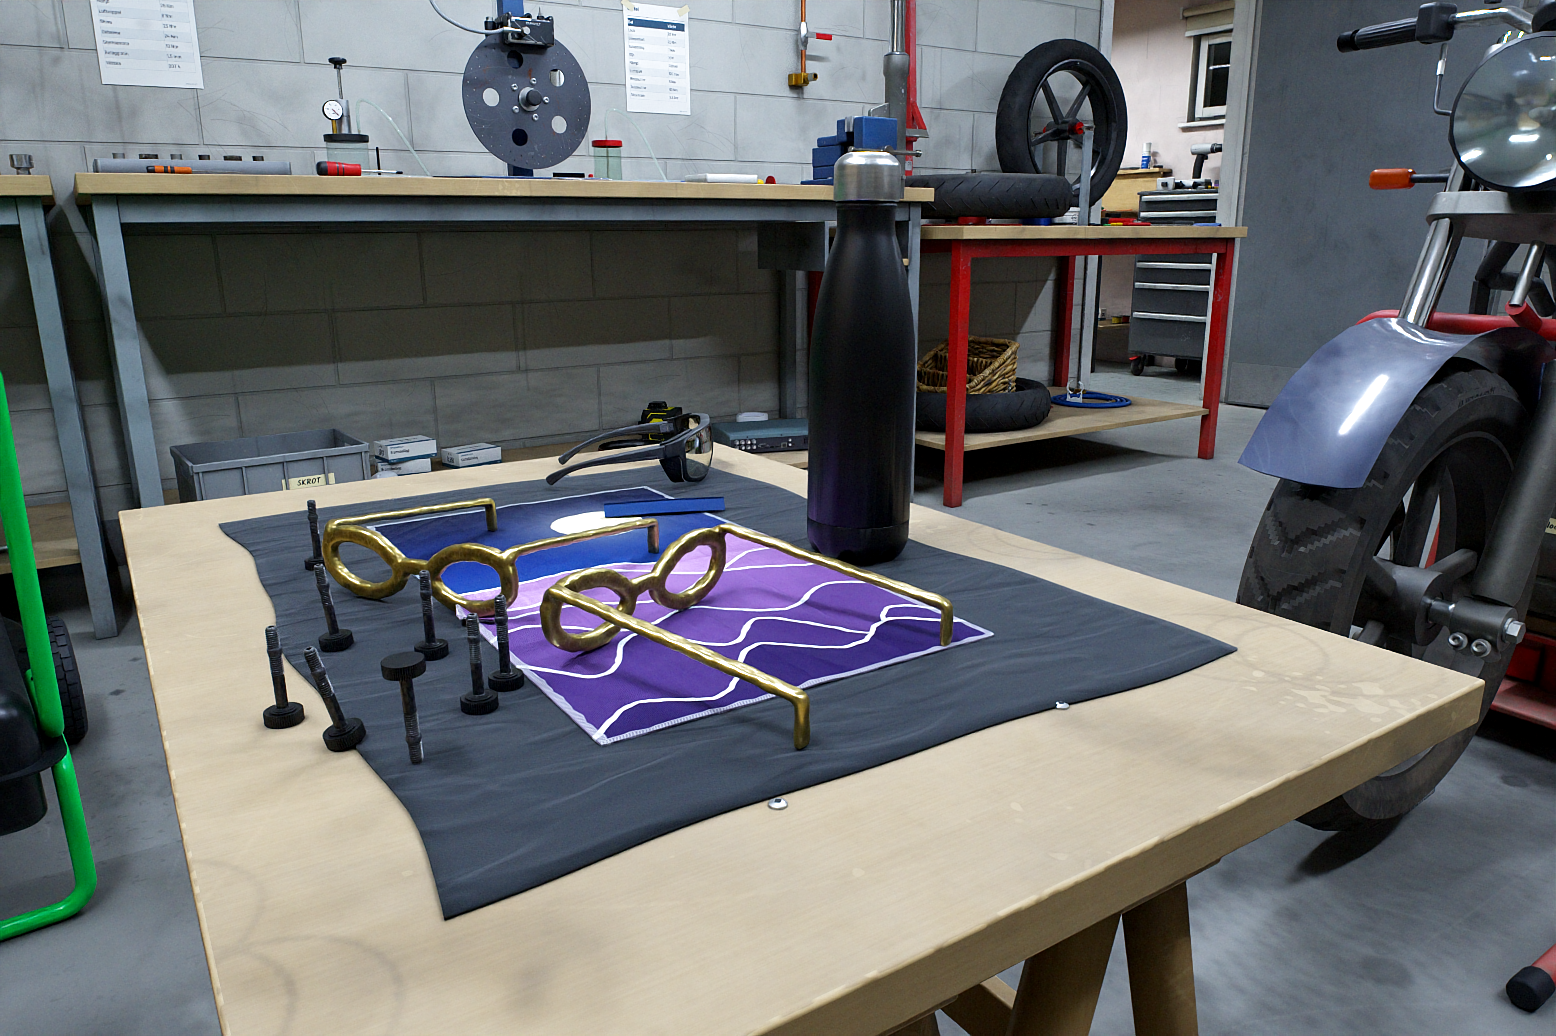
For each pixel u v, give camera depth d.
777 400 3.590
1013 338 4.133
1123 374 6.032
